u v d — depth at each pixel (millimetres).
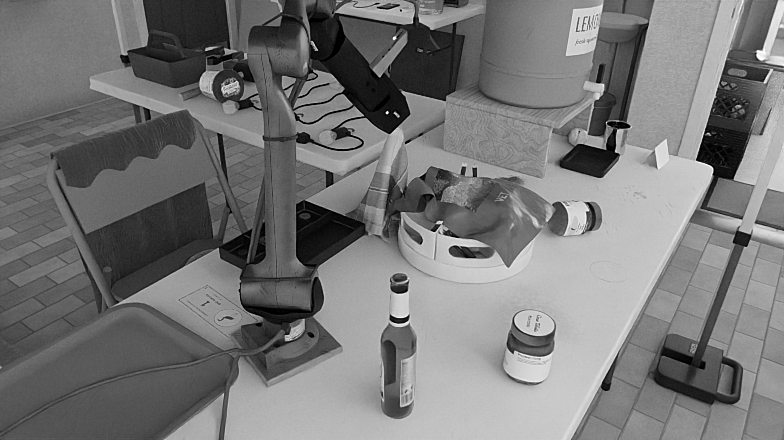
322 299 909
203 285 1108
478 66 3859
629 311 1072
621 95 3408
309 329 959
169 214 1668
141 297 1072
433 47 3926
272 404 865
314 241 1183
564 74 1472
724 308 2283
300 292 878
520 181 1521
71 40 3832
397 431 828
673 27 2576
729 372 1984
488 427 838
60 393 868
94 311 2176
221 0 4698
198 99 2004
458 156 1648
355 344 979
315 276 908
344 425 835
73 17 3799
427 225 1231
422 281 1136
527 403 878
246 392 883
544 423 846
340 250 1158
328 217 1242
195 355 942
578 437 1738
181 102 1974
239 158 3366
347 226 1235
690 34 2549
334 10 996
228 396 852
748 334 2154
